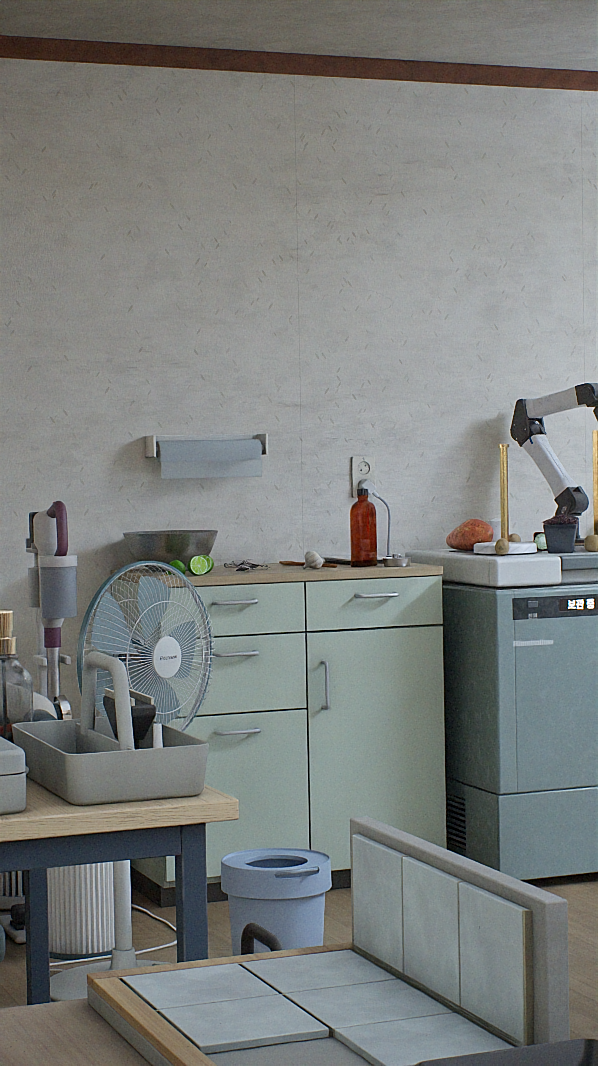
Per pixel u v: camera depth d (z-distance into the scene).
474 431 5.790
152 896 5.121
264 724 5.078
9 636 2.460
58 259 5.316
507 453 5.325
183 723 4.298
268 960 1.627
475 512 5.799
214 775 5.032
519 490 5.851
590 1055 1.311
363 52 5.505
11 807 2.127
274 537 5.569
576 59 5.667
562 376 5.892
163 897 5.054
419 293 5.712
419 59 5.618
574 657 5.190
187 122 5.438
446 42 5.394
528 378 5.850
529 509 5.865
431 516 5.747
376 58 5.586
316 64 5.541
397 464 5.702
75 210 5.330
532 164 5.834
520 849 5.148
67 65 5.310
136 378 5.407
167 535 5.160
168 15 4.998
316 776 5.135
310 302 5.588
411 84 5.682
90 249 5.348
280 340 5.558
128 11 4.945
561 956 1.357
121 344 5.388
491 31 5.266
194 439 5.467
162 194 5.418
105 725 2.465
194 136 5.447
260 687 5.071
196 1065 1.351
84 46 5.283
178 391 5.452
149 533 5.396
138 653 4.186
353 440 5.649
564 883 5.244
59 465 5.334
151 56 5.369
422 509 5.736
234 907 4.235
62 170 5.313
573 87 5.865
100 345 5.366
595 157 5.910
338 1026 1.436
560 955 1.357
